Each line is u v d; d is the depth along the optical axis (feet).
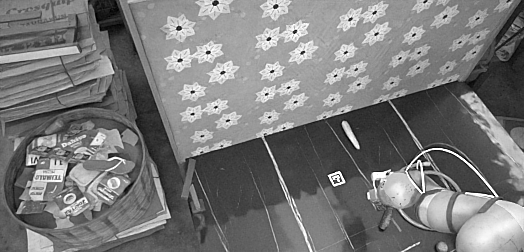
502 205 3.546
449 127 6.929
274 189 6.247
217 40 4.607
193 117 5.680
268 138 6.768
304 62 5.499
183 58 4.660
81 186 6.703
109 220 6.566
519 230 3.332
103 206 6.627
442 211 3.894
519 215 3.406
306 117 6.767
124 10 3.792
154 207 8.085
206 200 6.134
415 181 4.601
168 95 5.109
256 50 4.971
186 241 8.361
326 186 6.284
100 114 7.636
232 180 6.326
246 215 6.006
